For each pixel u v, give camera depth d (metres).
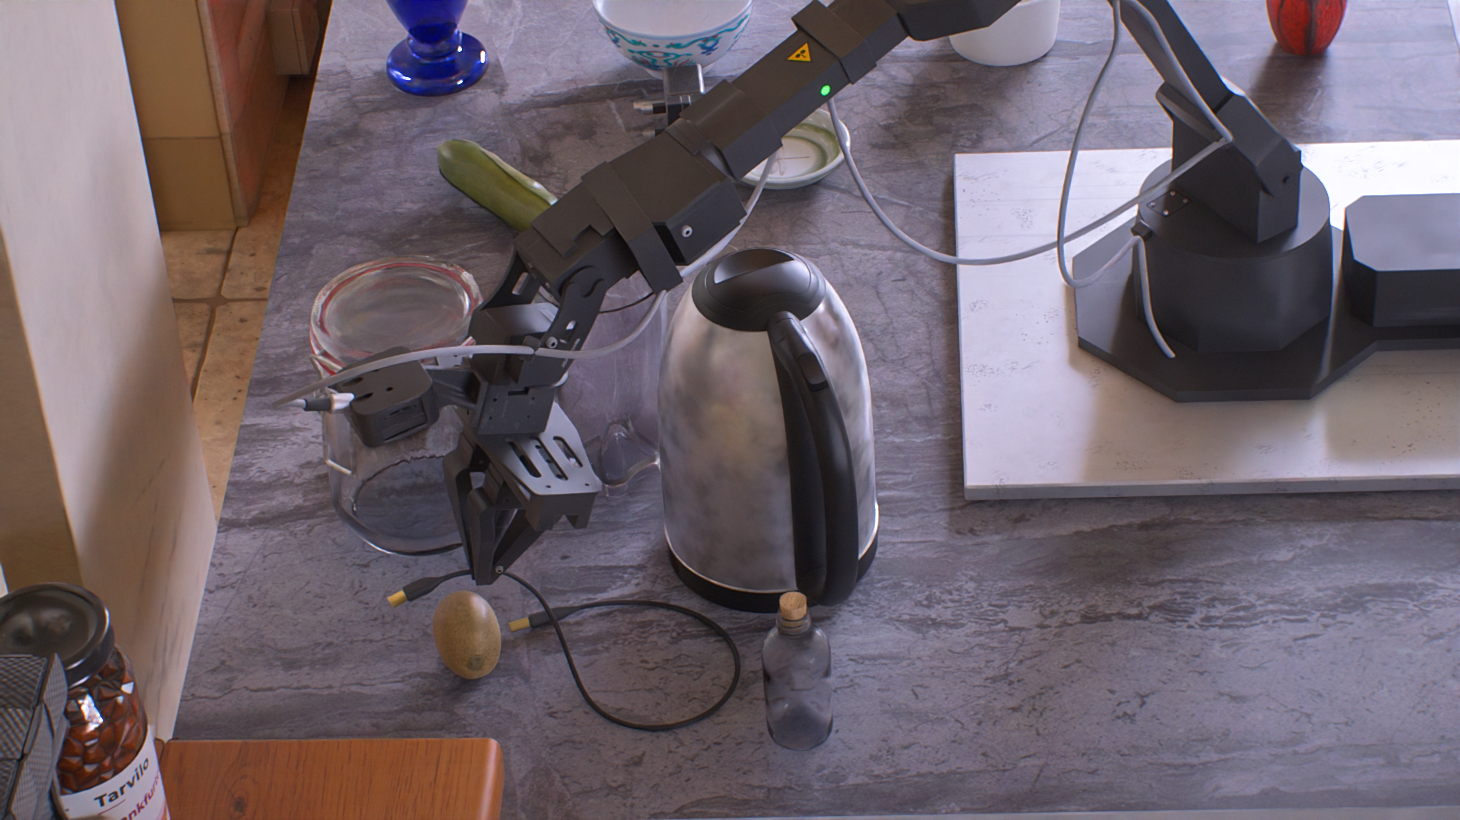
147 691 2.444
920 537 2.130
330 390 2.066
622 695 2.036
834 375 2.004
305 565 2.142
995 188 2.387
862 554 2.092
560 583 2.116
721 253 2.072
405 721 2.030
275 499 2.192
